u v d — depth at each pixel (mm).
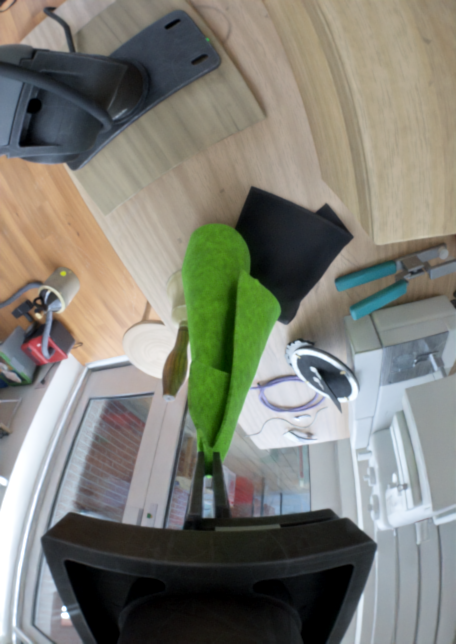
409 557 348
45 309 1111
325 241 277
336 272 312
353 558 51
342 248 278
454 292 300
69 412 1594
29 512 1019
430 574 285
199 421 152
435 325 274
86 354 1766
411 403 223
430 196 105
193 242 261
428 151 88
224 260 238
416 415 212
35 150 90
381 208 116
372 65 66
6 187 891
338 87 91
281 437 661
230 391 172
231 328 261
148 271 336
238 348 189
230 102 179
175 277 330
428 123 78
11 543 802
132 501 1018
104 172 228
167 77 156
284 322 332
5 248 1150
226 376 181
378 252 285
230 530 72
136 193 248
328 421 584
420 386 230
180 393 1409
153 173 231
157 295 363
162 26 117
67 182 913
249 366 199
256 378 478
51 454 1342
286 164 231
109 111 141
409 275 266
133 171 229
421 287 309
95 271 1250
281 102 186
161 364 982
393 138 90
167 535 62
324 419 578
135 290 1321
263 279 316
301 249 292
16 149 80
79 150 113
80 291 1351
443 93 63
